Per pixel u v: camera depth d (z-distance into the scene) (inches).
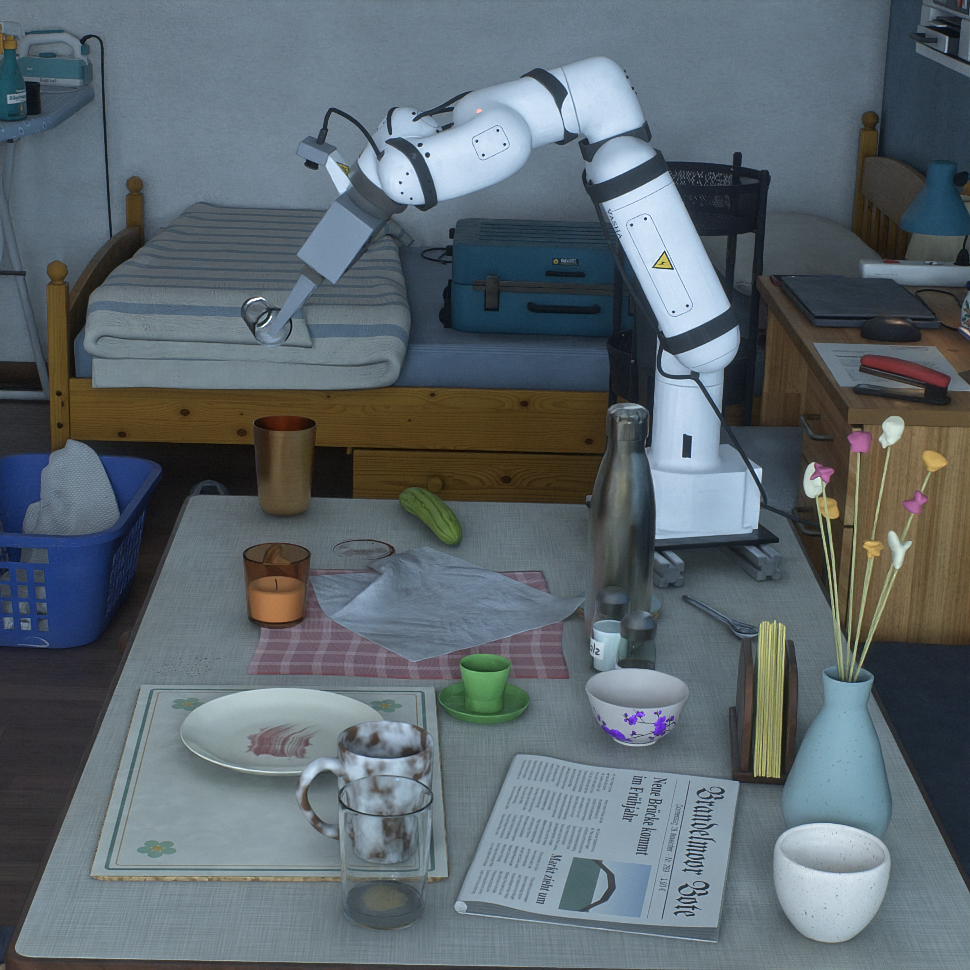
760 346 192.44
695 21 228.83
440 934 64.10
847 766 66.83
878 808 67.26
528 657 85.83
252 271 197.36
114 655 161.88
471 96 92.48
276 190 233.53
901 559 64.19
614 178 89.15
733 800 73.07
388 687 82.03
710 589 94.39
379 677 83.35
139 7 227.42
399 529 101.10
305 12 227.87
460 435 190.02
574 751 77.22
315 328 186.23
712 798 73.16
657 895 66.34
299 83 230.10
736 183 174.86
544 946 63.60
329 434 189.79
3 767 142.20
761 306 197.74
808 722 80.45
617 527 84.72
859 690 66.65
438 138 90.45
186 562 95.62
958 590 129.18
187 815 70.89
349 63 229.55
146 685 81.45
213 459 212.67
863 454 126.49
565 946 63.64
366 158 92.96
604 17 228.55
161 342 185.31
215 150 232.11
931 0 153.12
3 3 227.06
